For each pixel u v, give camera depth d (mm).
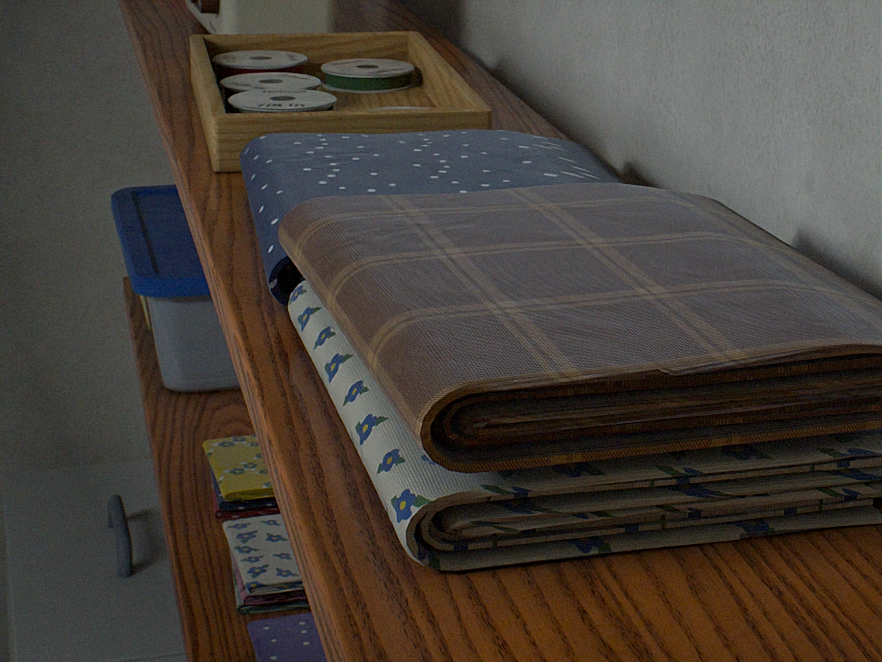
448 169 1053
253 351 857
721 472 674
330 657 612
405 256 761
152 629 1771
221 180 1158
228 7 1518
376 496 704
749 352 666
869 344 681
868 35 867
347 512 690
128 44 2136
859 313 725
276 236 934
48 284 2166
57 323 2179
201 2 1528
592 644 598
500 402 644
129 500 2052
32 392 2187
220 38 1444
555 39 1387
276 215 963
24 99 2116
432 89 1380
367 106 1346
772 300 720
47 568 1888
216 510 1486
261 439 786
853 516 691
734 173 1041
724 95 1051
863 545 675
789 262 790
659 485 665
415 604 621
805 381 677
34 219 2147
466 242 781
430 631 604
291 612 1339
